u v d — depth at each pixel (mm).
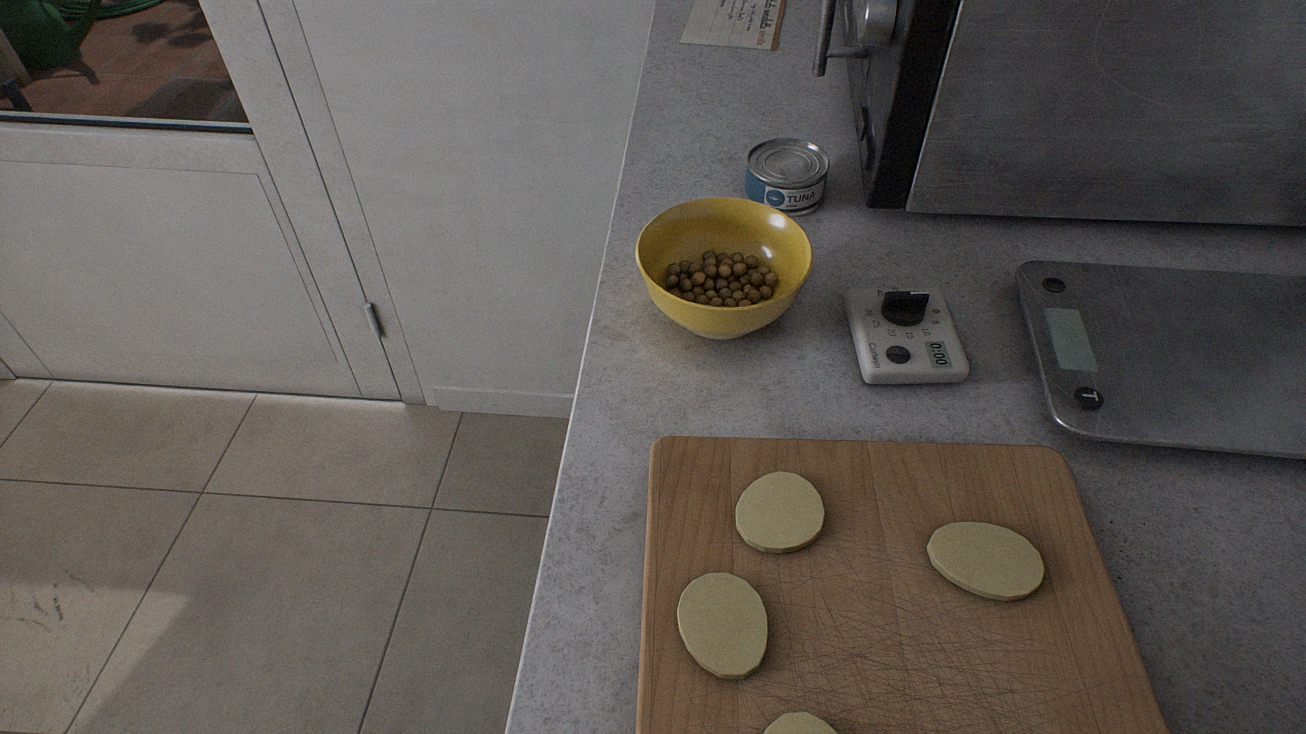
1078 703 404
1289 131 602
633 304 633
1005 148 631
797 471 498
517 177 1308
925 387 571
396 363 1664
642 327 616
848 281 646
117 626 1432
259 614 1440
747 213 622
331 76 1212
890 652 422
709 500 485
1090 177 642
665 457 507
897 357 560
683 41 918
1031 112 608
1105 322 585
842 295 636
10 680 1373
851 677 413
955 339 573
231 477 1638
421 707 1326
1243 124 601
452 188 1336
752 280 607
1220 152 618
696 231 632
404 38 1158
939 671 415
